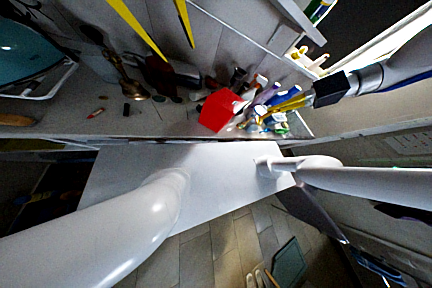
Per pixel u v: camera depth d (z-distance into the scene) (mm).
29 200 538
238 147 477
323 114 877
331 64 751
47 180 656
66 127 259
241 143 498
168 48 445
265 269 957
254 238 1050
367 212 1179
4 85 197
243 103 339
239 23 393
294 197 868
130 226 65
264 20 393
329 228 750
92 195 225
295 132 1071
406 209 948
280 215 1305
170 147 345
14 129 222
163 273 704
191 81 483
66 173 701
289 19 362
